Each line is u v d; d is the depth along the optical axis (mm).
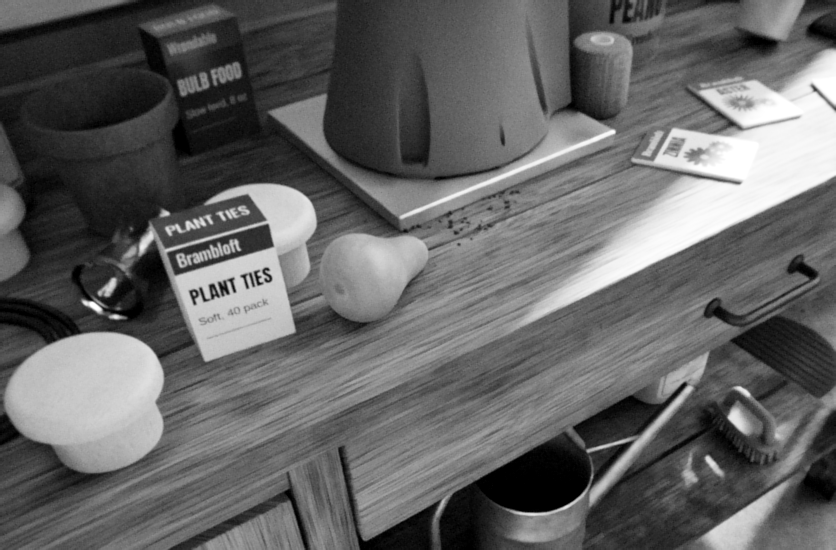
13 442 560
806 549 1529
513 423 742
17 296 677
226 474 548
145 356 531
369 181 769
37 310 652
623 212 755
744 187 781
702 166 800
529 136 794
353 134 777
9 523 511
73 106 725
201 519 587
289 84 959
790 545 1536
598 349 751
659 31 970
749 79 937
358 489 663
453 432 694
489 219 751
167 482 532
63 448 523
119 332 642
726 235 742
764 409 1371
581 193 780
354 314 618
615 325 744
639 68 975
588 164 818
